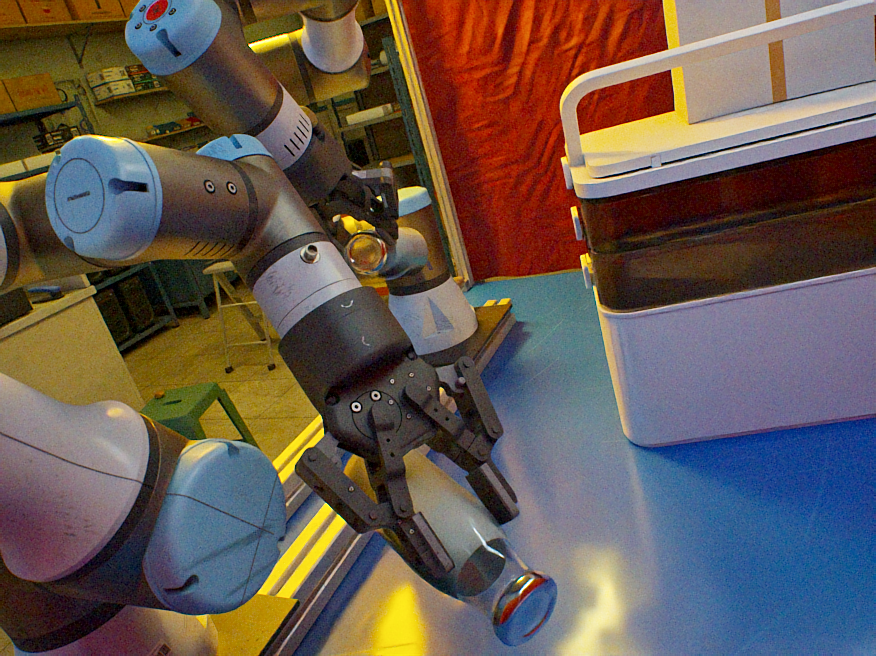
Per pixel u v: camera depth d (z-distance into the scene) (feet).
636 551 1.713
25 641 1.329
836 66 1.874
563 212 3.730
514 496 1.351
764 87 1.934
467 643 1.587
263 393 11.337
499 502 1.330
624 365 2.009
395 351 1.312
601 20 3.215
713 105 1.980
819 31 1.850
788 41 1.876
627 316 1.921
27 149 15.493
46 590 1.221
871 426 1.913
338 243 2.178
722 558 1.617
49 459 0.919
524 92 3.517
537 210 3.774
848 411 1.942
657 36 3.150
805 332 1.864
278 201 1.372
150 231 1.099
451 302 2.890
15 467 0.880
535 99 3.515
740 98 1.958
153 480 1.025
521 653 1.520
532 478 2.117
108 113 17.515
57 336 7.841
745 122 1.824
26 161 13.847
